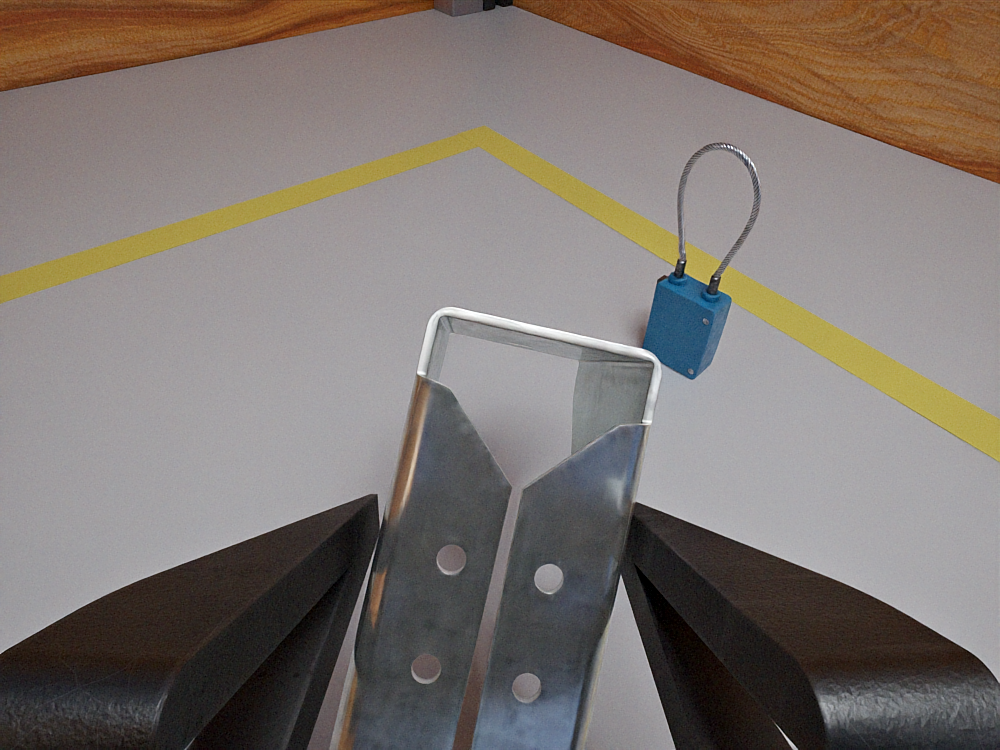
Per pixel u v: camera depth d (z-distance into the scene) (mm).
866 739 66
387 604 117
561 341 121
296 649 111
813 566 236
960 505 257
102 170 431
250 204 406
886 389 302
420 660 208
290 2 613
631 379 136
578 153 469
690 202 422
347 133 482
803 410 291
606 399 155
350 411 284
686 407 291
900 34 456
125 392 288
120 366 300
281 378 297
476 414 284
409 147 469
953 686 68
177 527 240
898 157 475
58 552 232
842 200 428
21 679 67
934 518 252
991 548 243
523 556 118
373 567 119
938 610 225
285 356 308
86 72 543
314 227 389
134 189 415
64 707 65
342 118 501
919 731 66
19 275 347
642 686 204
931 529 248
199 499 249
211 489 253
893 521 250
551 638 119
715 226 402
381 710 117
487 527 118
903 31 454
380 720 118
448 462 117
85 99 510
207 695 74
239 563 97
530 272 362
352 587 127
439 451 117
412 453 117
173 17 561
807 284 360
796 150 480
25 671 67
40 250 364
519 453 269
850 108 501
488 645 212
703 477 263
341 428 277
